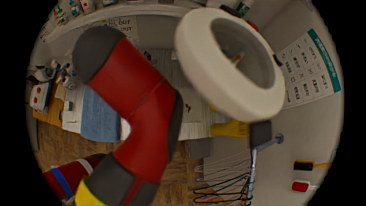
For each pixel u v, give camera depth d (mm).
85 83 81
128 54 95
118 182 55
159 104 105
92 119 405
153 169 79
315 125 159
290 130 295
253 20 373
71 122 365
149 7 225
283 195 182
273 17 296
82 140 938
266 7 256
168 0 279
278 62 102
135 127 102
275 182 279
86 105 410
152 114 100
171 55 649
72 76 425
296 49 235
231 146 757
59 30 116
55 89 408
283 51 316
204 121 585
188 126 555
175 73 620
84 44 60
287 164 257
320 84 139
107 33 75
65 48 333
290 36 246
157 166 83
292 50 260
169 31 508
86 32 60
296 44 226
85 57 66
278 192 224
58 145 688
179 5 279
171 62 634
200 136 556
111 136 405
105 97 93
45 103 270
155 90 106
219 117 615
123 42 93
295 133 263
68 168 104
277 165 315
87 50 64
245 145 603
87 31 60
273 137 393
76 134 921
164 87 117
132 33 473
